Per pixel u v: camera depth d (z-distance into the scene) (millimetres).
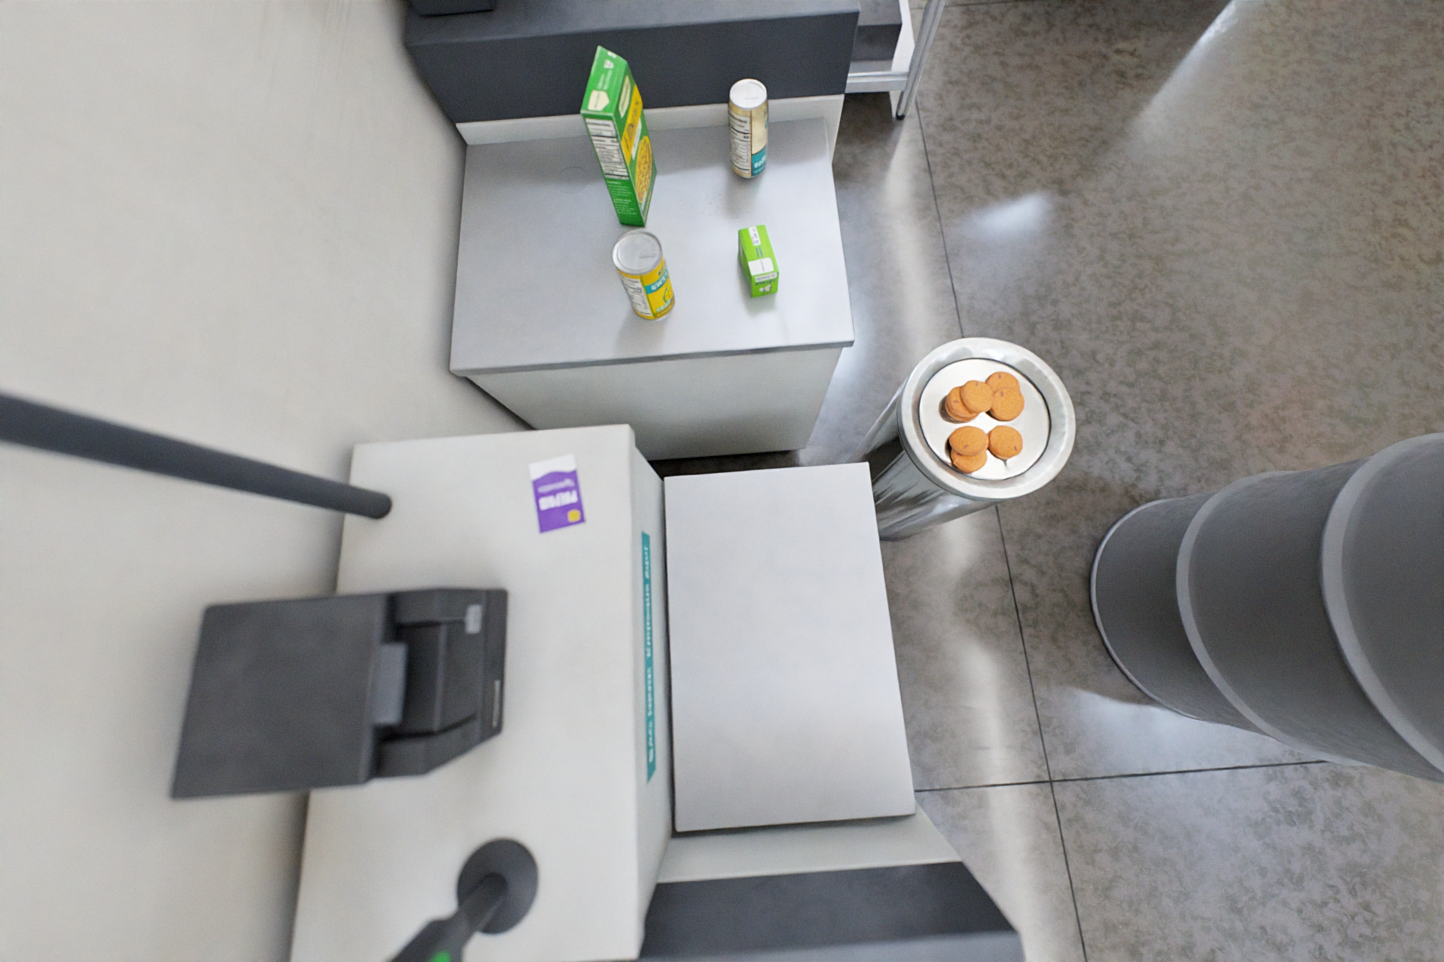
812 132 824
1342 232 1543
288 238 501
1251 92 1680
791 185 799
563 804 454
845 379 1457
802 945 427
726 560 702
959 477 765
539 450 536
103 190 354
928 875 515
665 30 688
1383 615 699
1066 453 766
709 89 772
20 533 301
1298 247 1534
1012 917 1131
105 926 327
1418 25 1736
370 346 604
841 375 1461
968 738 1222
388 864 445
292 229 507
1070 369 1451
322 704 352
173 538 382
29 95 319
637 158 705
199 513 401
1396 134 1628
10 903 287
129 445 303
